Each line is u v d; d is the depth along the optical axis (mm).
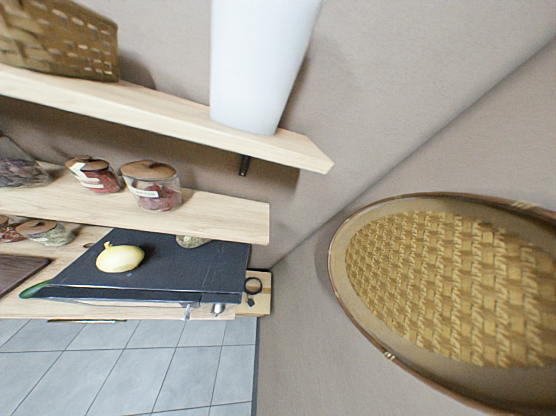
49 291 334
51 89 146
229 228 426
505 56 265
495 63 272
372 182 505
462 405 230
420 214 338
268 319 1013
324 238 681
